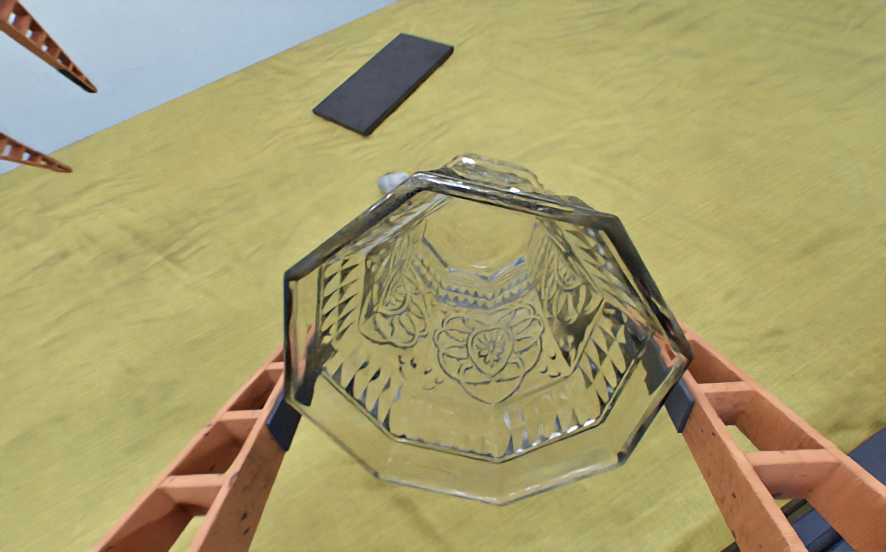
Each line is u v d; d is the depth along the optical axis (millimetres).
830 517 62
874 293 410
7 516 432
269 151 693
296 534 379
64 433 473
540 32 751
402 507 377
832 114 540
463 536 357
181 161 718
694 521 337
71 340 544
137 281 582
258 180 657
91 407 485
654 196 516
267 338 497
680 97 602
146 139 773
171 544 73
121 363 512
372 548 363
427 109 684
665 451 367
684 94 604
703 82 611
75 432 471
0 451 474
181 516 74
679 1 732
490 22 797
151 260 600
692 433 73
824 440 61
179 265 585
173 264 588
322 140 685
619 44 694
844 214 461
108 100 913
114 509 418
